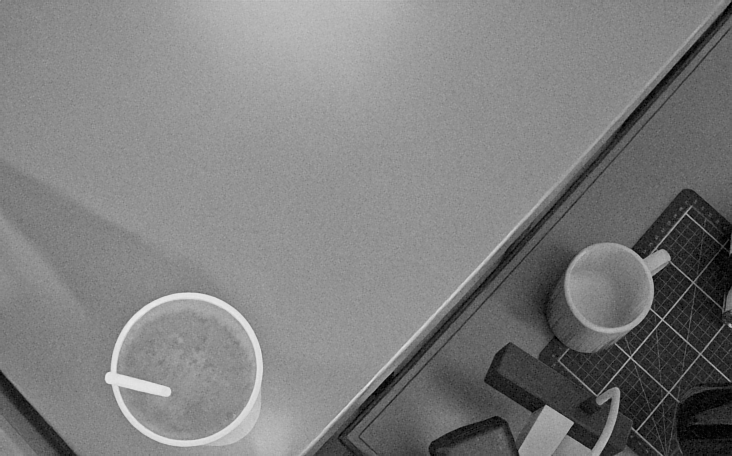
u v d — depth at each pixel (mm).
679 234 1044
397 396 997
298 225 800
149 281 786
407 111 828
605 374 1002
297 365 768
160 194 806
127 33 847
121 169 812
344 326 777
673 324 1016
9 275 786
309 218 801
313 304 782
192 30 848
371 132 822
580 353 1008
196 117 825
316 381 765
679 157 1070
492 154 818
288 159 815
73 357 768
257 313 780
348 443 987
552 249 1040
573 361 1005
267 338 774
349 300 783
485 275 1307
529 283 1030
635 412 991
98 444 750
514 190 809
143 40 845
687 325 1016
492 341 1013
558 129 824
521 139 821
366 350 772
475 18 852
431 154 817
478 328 1016
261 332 775
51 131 821
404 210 804
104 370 766
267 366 768
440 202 806
